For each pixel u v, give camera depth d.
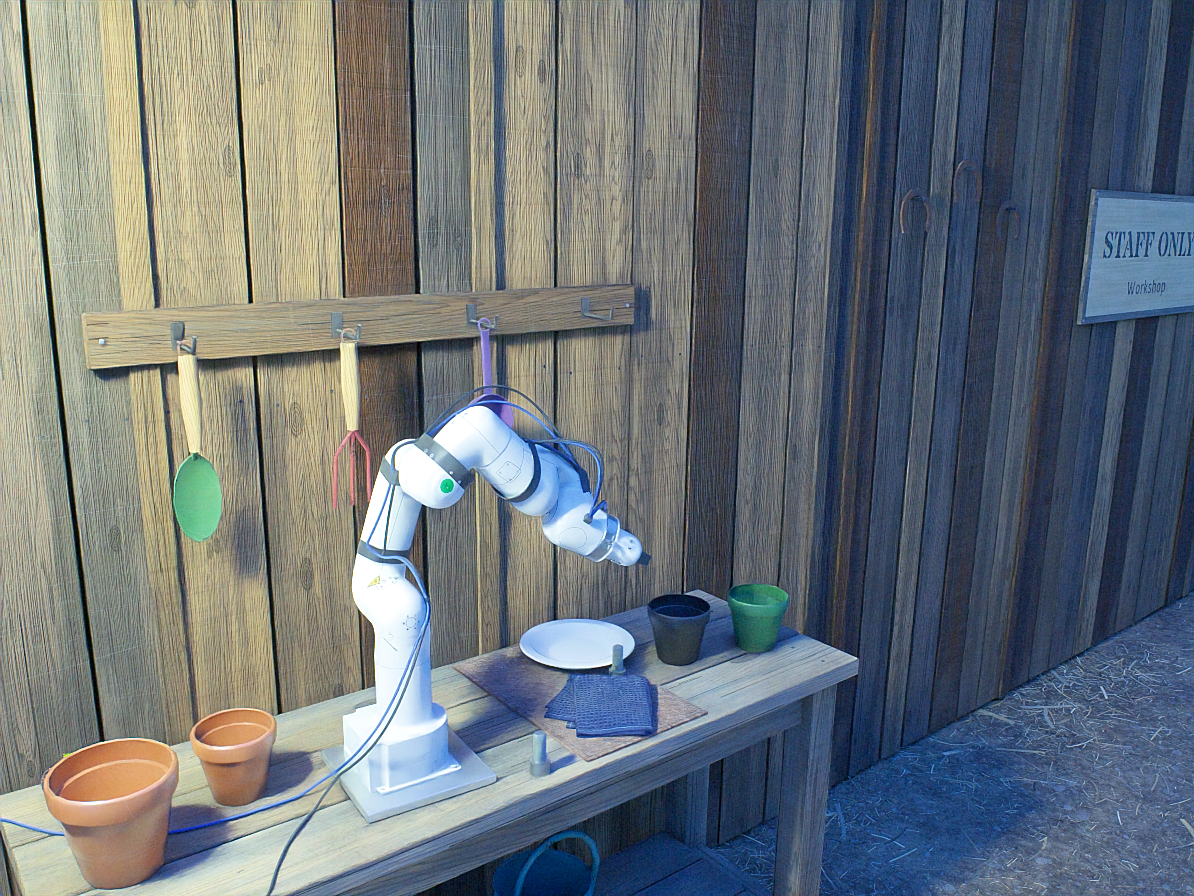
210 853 1.298
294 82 1.511
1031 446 3.096
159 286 1.445
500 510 1.905
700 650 1.930
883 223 2.450
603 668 1.841
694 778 2.220
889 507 2.699
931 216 2.565
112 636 1.498
